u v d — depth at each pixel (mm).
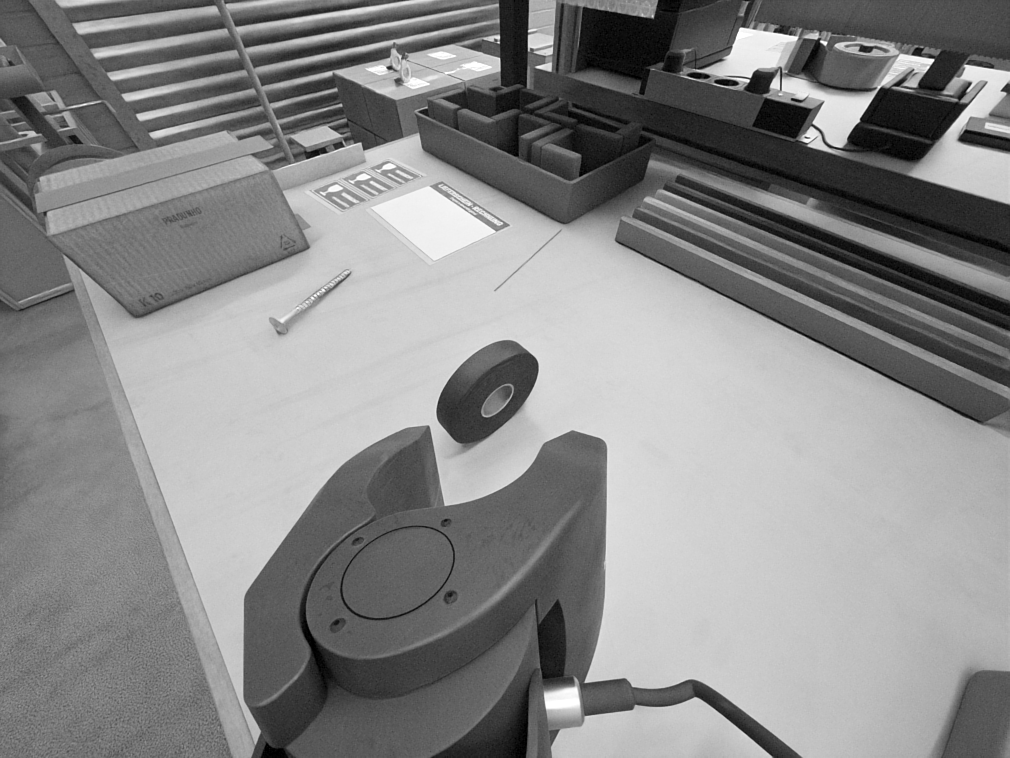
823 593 248
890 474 298
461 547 93
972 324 354
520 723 83
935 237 540
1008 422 326
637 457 308
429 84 1784
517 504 107
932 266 460
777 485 293
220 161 417
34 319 1633
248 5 1814
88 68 1595
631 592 249
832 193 599
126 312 418
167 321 409
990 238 479
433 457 188
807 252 420
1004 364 320
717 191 507
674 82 636
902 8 236
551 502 107
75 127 1353
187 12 1699
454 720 70
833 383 353
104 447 1253
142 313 411
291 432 324
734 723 91
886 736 206
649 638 234
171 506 285
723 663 226
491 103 631
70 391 1395
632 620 239
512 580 83
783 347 381
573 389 350
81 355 1504
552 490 112
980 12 218
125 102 1719
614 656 228
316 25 2025
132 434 324
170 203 371
